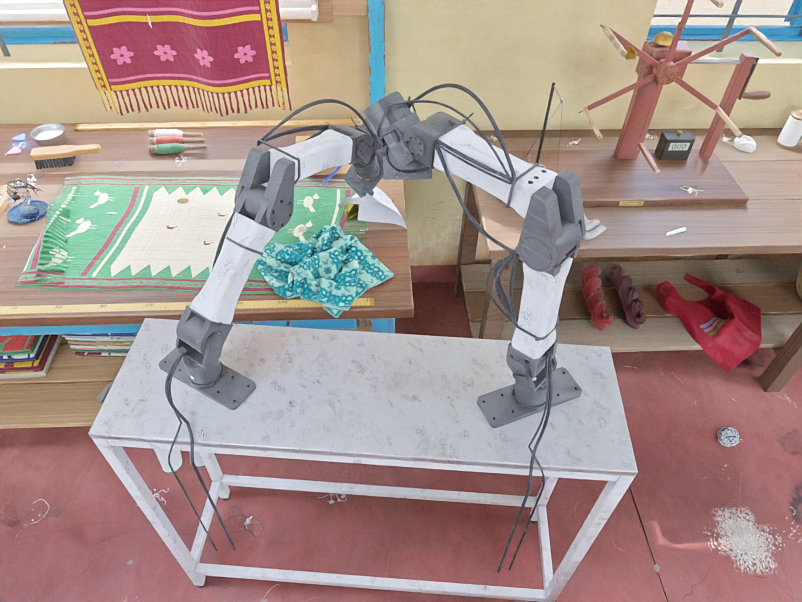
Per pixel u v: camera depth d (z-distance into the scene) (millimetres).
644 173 1784
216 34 1409
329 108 1938
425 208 2253
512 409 1107
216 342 1072
